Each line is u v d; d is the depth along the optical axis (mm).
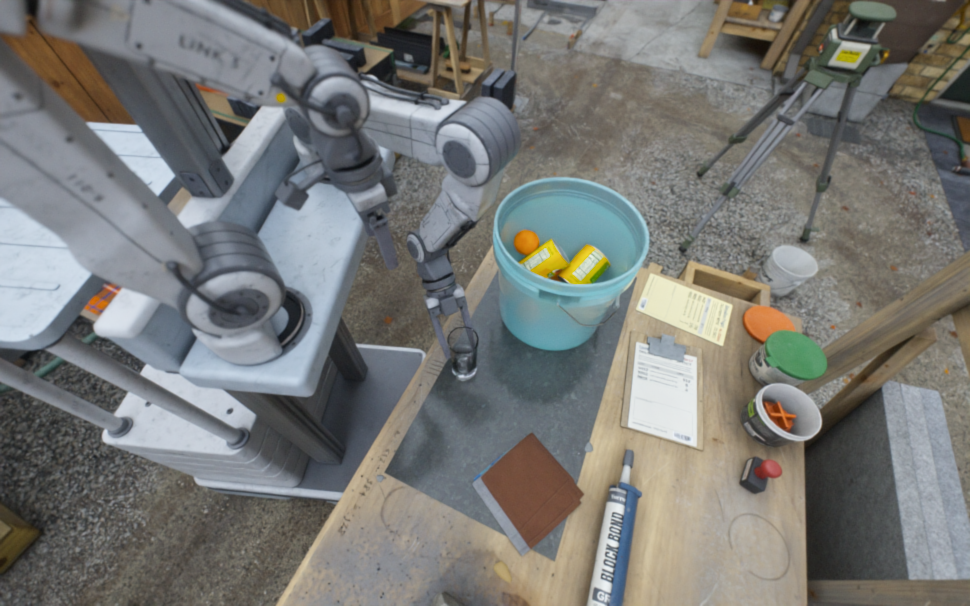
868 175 2586
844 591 686
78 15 254
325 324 562
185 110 511
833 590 707
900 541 783
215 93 1931
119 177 325
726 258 2160
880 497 871
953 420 1646
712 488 777
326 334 565
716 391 895
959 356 1821
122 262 357
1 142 269
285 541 1375
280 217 678
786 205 2410
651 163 2645
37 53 1730
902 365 886
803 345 859
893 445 879
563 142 2769
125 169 349
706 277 1939
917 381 1745
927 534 780
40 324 537
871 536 870
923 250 2206
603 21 3988
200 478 1282
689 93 3173
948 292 727
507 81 2558
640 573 697
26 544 1345
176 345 524
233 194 606
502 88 2513
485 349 950
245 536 1383
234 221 618
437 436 829
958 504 808
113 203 329
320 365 553
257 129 690
